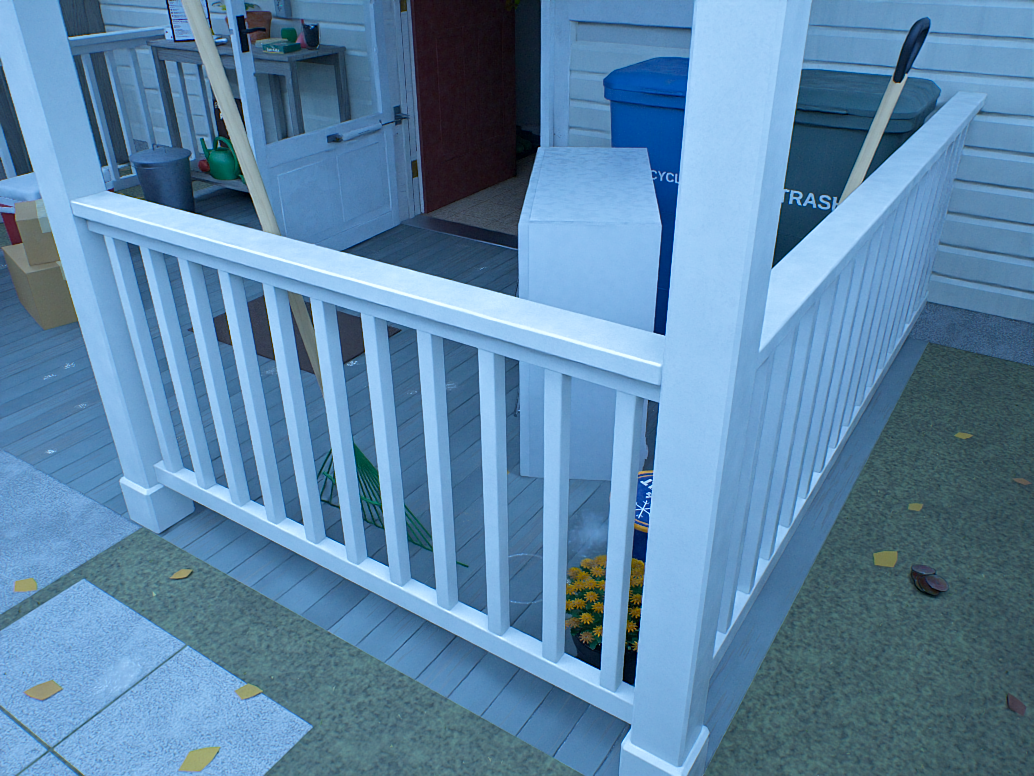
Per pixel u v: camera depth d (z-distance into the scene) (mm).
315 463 2501
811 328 1543
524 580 2060
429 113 4300
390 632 1915
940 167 2470
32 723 1707
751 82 900
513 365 3027
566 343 1200
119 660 1849
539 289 2139
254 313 3418
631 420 1229
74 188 1791
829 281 1427
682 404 1126
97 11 5016
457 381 2928
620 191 2281
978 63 2703
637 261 2080
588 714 1717
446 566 1638
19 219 3182
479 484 2404
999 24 2629
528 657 1608
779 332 1228
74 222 1811
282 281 1540
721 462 1135
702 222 999
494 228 4319
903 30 2789
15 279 3429
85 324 1967
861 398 2361
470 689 1774
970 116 2486
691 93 941
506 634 1641
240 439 2617
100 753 1645
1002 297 2955
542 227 2057
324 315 1521
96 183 1828
